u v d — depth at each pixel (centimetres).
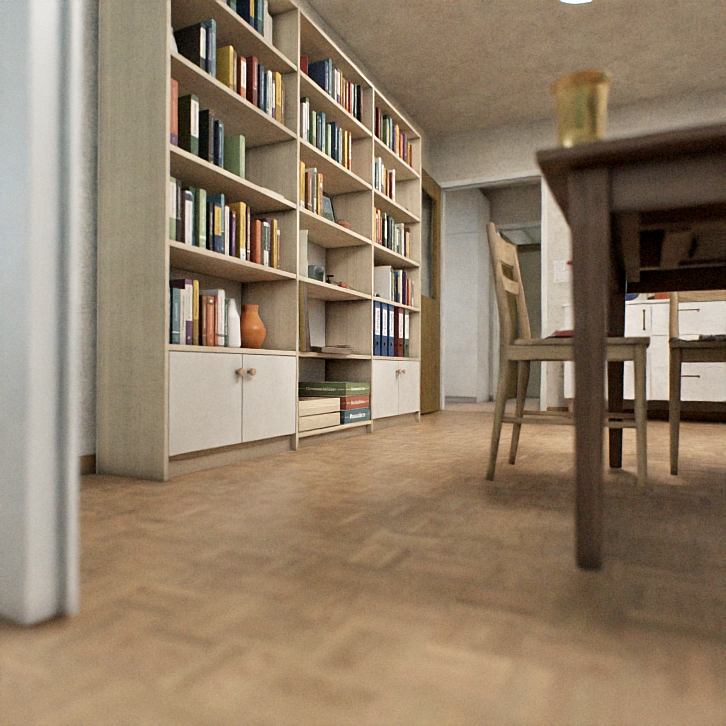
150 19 189.9
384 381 346.2
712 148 96.0
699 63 391.8
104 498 161.5
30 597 80.2
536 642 77.3
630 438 310.3
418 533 128.4
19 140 81.0
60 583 84.1
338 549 116.8
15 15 81.6
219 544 119.7
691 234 123.5
